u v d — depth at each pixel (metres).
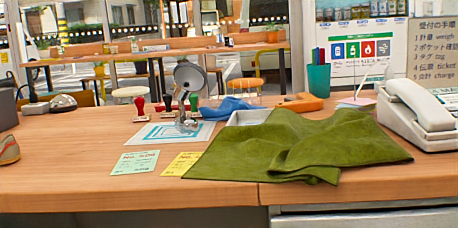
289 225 0.579
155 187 0.583
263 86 6.733
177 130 0.879
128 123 0.991
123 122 1.005
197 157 0.692
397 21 3.048
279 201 0.570
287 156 0.618
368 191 0.556
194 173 0.613
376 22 3.062
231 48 3.474
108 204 0.593
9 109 1.035
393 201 0.577
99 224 1.262
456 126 0.632
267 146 0.676
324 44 3.132
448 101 0.733
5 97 1.021
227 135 0.744
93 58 3.593
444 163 0.581
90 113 1.149
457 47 0.960
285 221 0.578
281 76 3.526
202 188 0.575
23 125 1.063
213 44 3.875
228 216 1.220
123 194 0.587
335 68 3.167
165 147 0.770
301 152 0.599
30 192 0.601
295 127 0.776
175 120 0.889
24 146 0.856
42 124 1.057
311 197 0.565
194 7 3.859
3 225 0.903
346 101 0.893
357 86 3.519
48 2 4.019
